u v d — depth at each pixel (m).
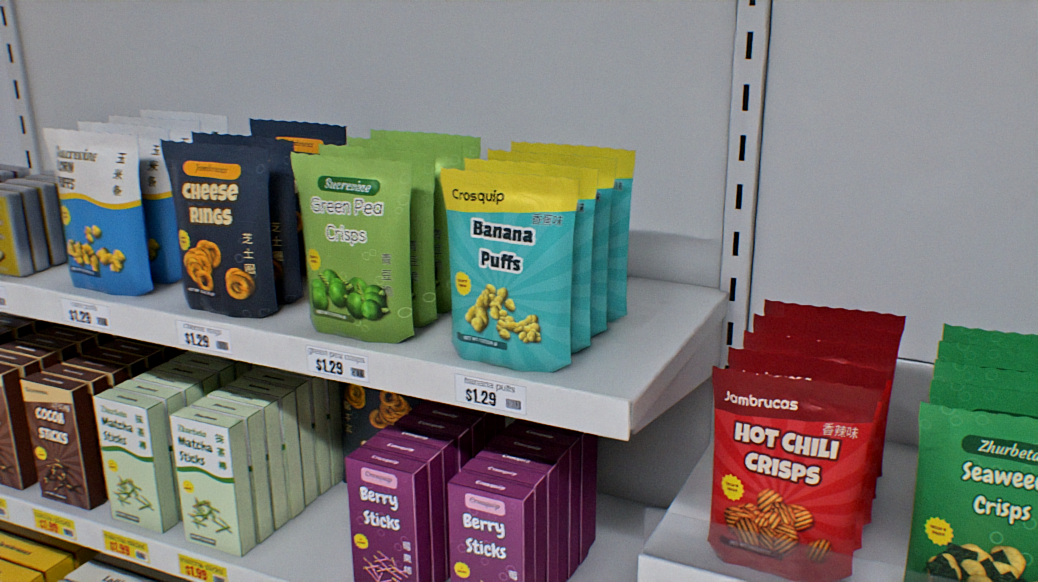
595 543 1.126
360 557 1.027
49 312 1.091
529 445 1.015
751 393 0.802
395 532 0.995
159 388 1.152
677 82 1.039
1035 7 0.884
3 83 1.557
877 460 0.916
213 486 1.091
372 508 0.999
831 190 1.005
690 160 1.058
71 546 1.416
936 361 0.823
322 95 1.235
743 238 1.048
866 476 0.831
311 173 0.926
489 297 0.867
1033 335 0.872
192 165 0.984
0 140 1.598
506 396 0.864
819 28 0.965
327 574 1.075
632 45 1.048
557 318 0.853
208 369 1.202
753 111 1.005
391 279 0.913
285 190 1.002
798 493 0.797
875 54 0.950
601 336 0.954
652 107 1.059
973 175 0.945
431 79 1.163
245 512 1.101
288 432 1.147
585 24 1.063
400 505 0.982
